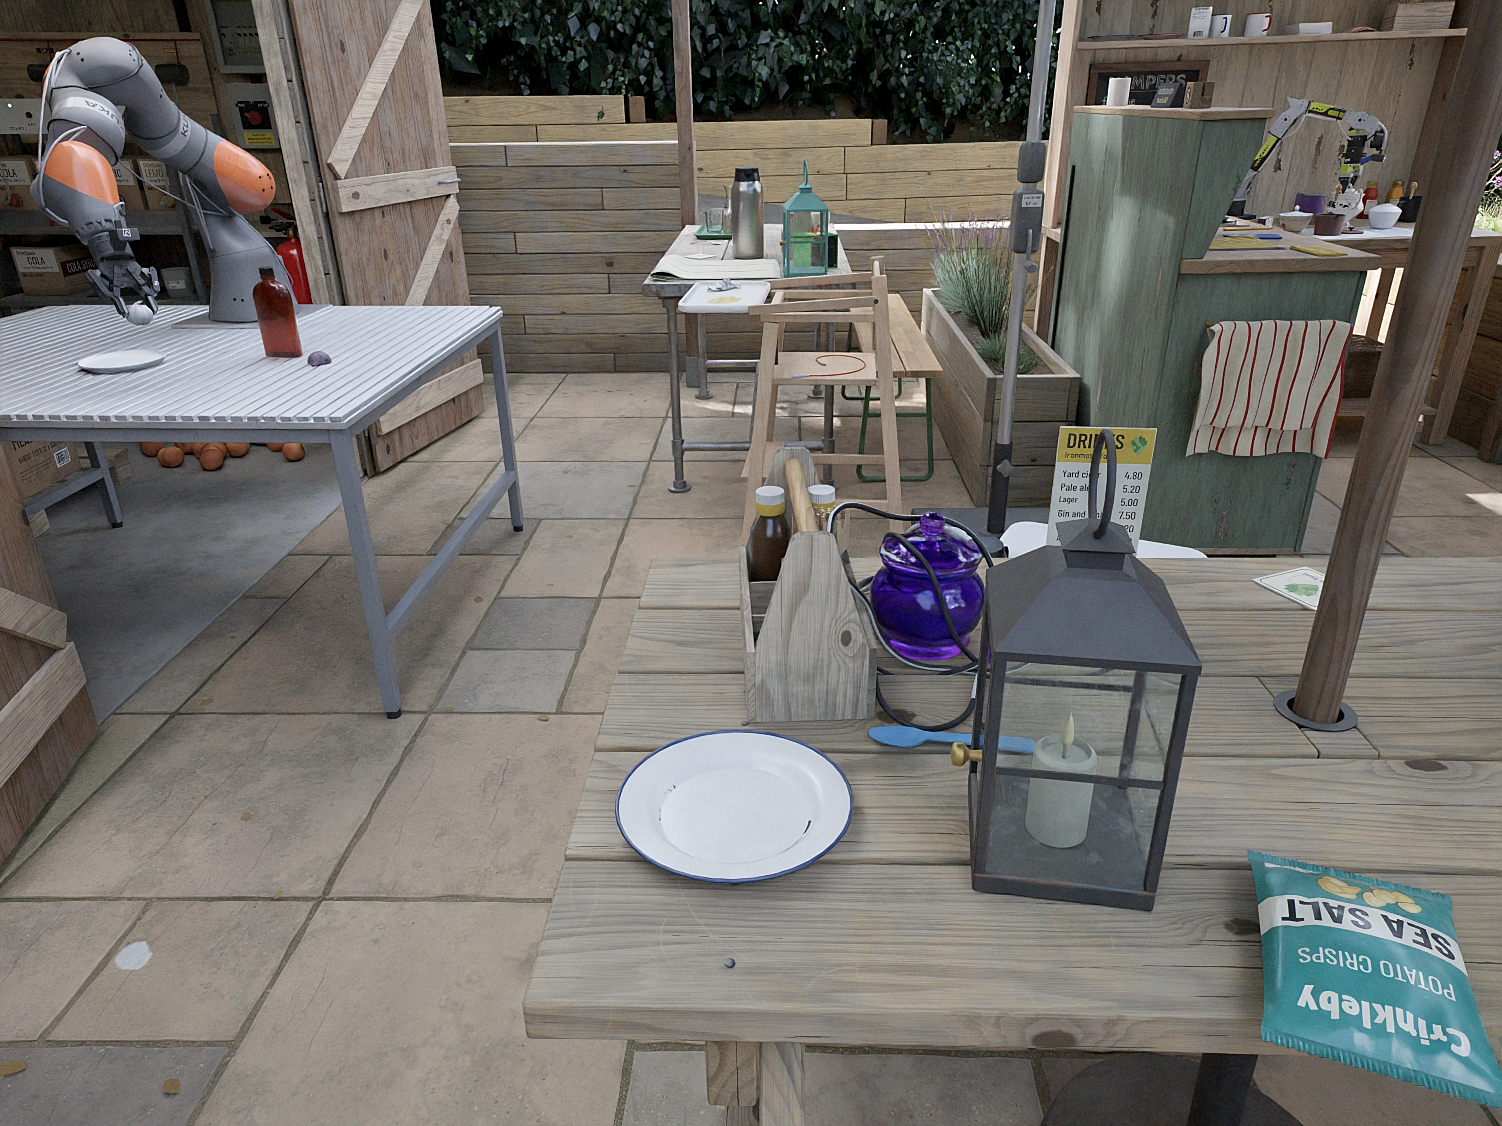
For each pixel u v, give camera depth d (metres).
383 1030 1.568
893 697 1.030
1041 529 2.077
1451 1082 0.605
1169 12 3.989
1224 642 1.123
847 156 6.823
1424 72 4.052
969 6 7.144
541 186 4.912
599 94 6.699
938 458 3.965
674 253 3.843
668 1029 0.696
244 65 4.444
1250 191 4.248
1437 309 0.817
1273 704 1.010
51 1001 1.636
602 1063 1.507
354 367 2.405
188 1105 1.463
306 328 2.823
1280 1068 1.486
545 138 6.500
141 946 1.735
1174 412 2.739
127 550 3.261
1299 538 2.881
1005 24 7.077
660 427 4.403
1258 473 2.803
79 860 1.934
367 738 2.280
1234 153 2.469
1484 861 0.806
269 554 3.215
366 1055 1.528
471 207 4.963
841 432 4.291
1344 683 0.966
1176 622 0.703
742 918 0.758
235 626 2.783
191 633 2.745
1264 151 3.989
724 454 4.050
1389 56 4.032
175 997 1.636
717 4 6.904
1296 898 0.716
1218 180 2.495
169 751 2.252
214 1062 1.526
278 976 1.675
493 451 4.131
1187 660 0.670
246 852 1.944
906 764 0.928
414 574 3.069
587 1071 1.495
